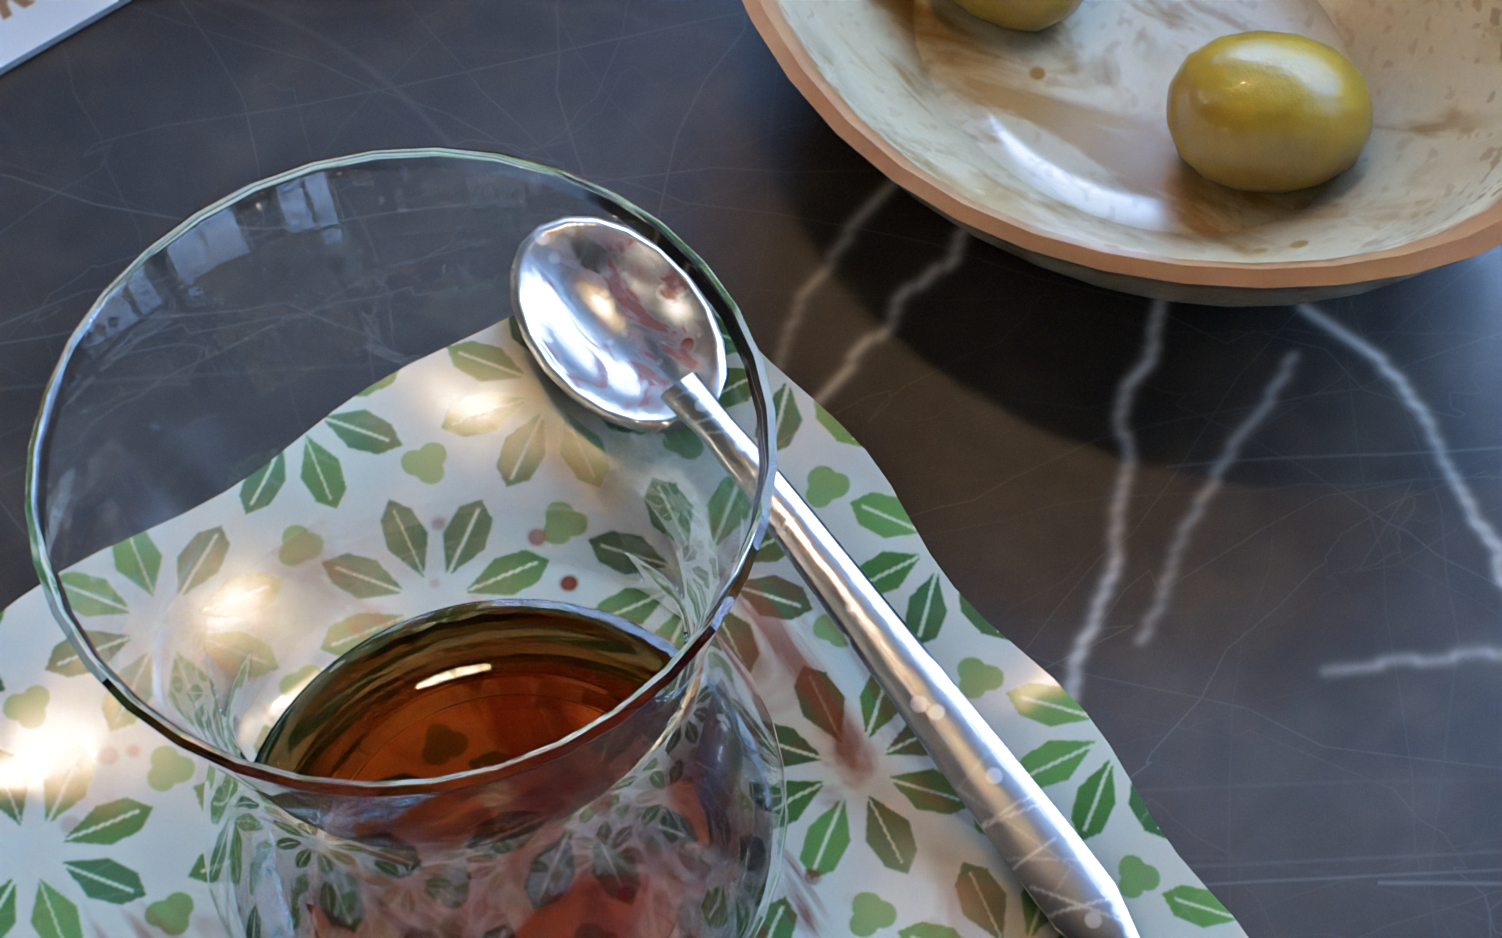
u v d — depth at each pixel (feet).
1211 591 1.450
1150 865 1.358
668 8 1.576
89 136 1.552
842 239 1.524
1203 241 1.480
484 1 1.579
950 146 1.494
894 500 1.429
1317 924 1.388
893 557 1.420
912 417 1.486
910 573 1.415
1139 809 1.367
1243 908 1.391
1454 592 1.447
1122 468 1.474
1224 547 1.458
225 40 1.573
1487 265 1.512
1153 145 1.509
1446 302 1.505
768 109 1.552
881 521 1.427
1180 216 1.494
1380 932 1.386
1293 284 1.381
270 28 1.575
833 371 1.496
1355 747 1.419
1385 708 1.426
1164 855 1.358
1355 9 1.527
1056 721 1.389
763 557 1.428
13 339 1.510
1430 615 1.443
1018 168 1.505
